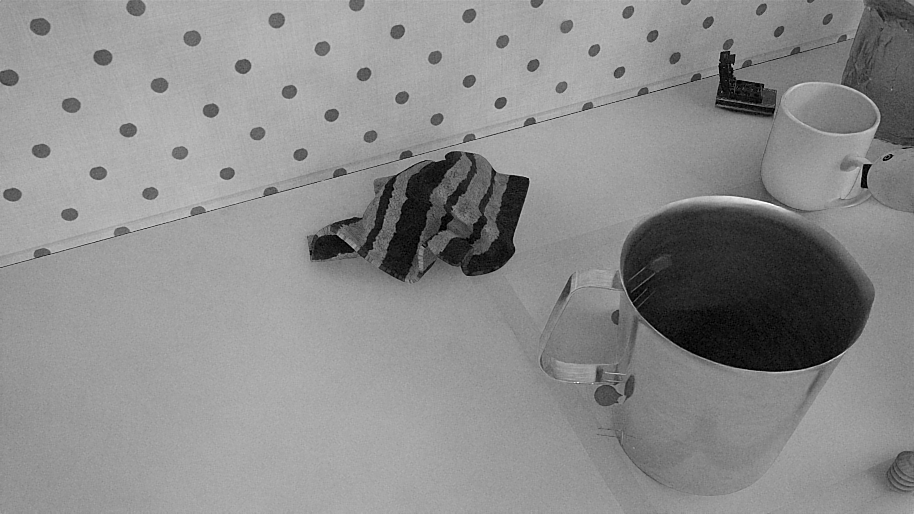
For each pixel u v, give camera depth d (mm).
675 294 613
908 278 724
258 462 600
